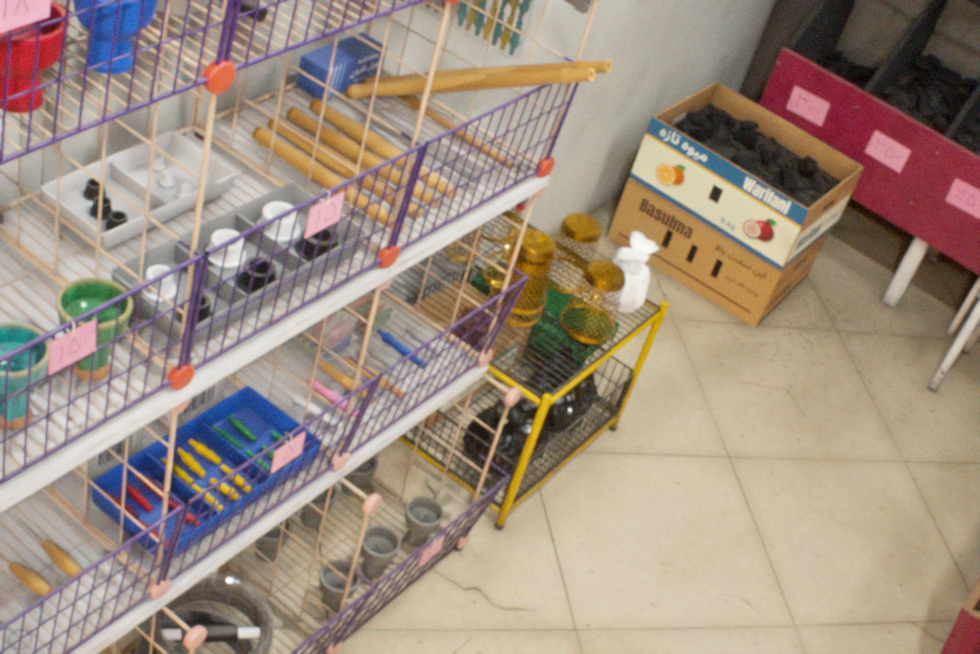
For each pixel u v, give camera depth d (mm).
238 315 1484
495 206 1816
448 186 1764
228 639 1966
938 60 3283
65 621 1591
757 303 3074
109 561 1677
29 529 1657
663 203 3106
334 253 1582
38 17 927
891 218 3173
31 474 1275
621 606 2368
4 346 1275
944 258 3572
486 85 1741
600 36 2766
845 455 2833
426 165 1825
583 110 2919
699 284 3147
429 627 2235
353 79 1925
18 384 1232
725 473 2701
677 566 2474
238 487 1803
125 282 1446
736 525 2593
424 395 2057
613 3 2724
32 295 1469
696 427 2790
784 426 2860
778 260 2982
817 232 3081
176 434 1810
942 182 3051
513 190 1856
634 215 3170
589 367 2338
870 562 2598
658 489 2621
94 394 1378
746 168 2999
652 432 2746
